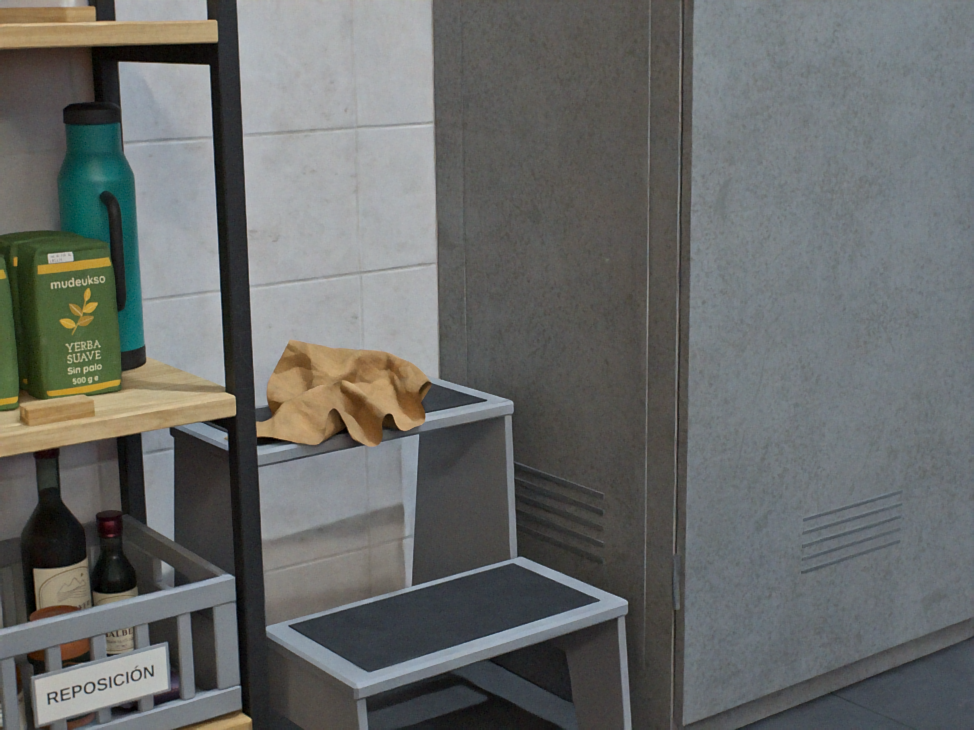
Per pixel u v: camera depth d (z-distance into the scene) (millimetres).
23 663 1935
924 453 2180
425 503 2239
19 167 1883
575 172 1993
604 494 2037
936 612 2261
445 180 2225
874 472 2121
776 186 1915
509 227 2120
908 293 2100
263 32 2045
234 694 1797
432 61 2208
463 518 2169
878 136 2011
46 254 1668
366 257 2198
